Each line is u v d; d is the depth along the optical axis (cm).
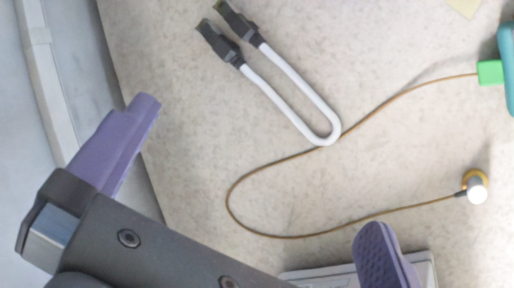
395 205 31.9
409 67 28.9
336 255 35.1
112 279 6.2
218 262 8.0
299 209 35.4
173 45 36.3
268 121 34.5
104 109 40.1
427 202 29.5
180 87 37.1
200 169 38.4
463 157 28.8
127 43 38.2
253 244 38.2
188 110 37.3
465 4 25.9
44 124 32.7
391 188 31.7
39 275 29.0
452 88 28.0
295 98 33.1
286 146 34.4
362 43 29.9
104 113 40.0
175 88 37.3
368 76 30.4
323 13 30.5
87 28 39.7
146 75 38.2
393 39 28.9
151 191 43.9
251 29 31.3
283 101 33.1
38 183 31.3
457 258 30.7
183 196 40.0
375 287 15.3
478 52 26.5
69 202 8.2
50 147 33.2
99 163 10.3
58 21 36.2
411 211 31.5
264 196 36.4
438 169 29.8
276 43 32.6
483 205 28.9
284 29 32.0
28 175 30.5
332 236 34.8
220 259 8.1
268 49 31.8
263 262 38.3
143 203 42.4
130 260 6.7
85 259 6.2
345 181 33.1
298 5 31.1
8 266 26.6
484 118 27.5
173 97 37.6
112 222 7.2
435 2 26.9
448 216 30.3
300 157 34.2
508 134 26.9
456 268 30.9
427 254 30.3
